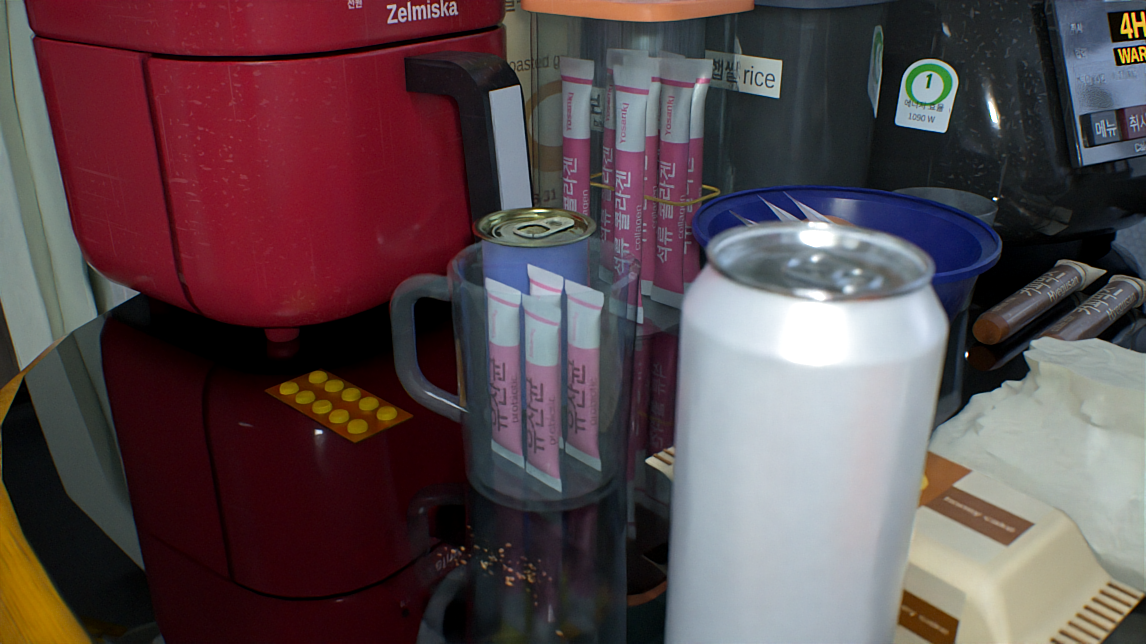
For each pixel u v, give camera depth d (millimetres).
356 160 522
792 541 239
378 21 510
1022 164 633
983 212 654
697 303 242
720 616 258
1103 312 571
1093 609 320
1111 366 372
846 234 264
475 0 567
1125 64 640
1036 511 332
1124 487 356
